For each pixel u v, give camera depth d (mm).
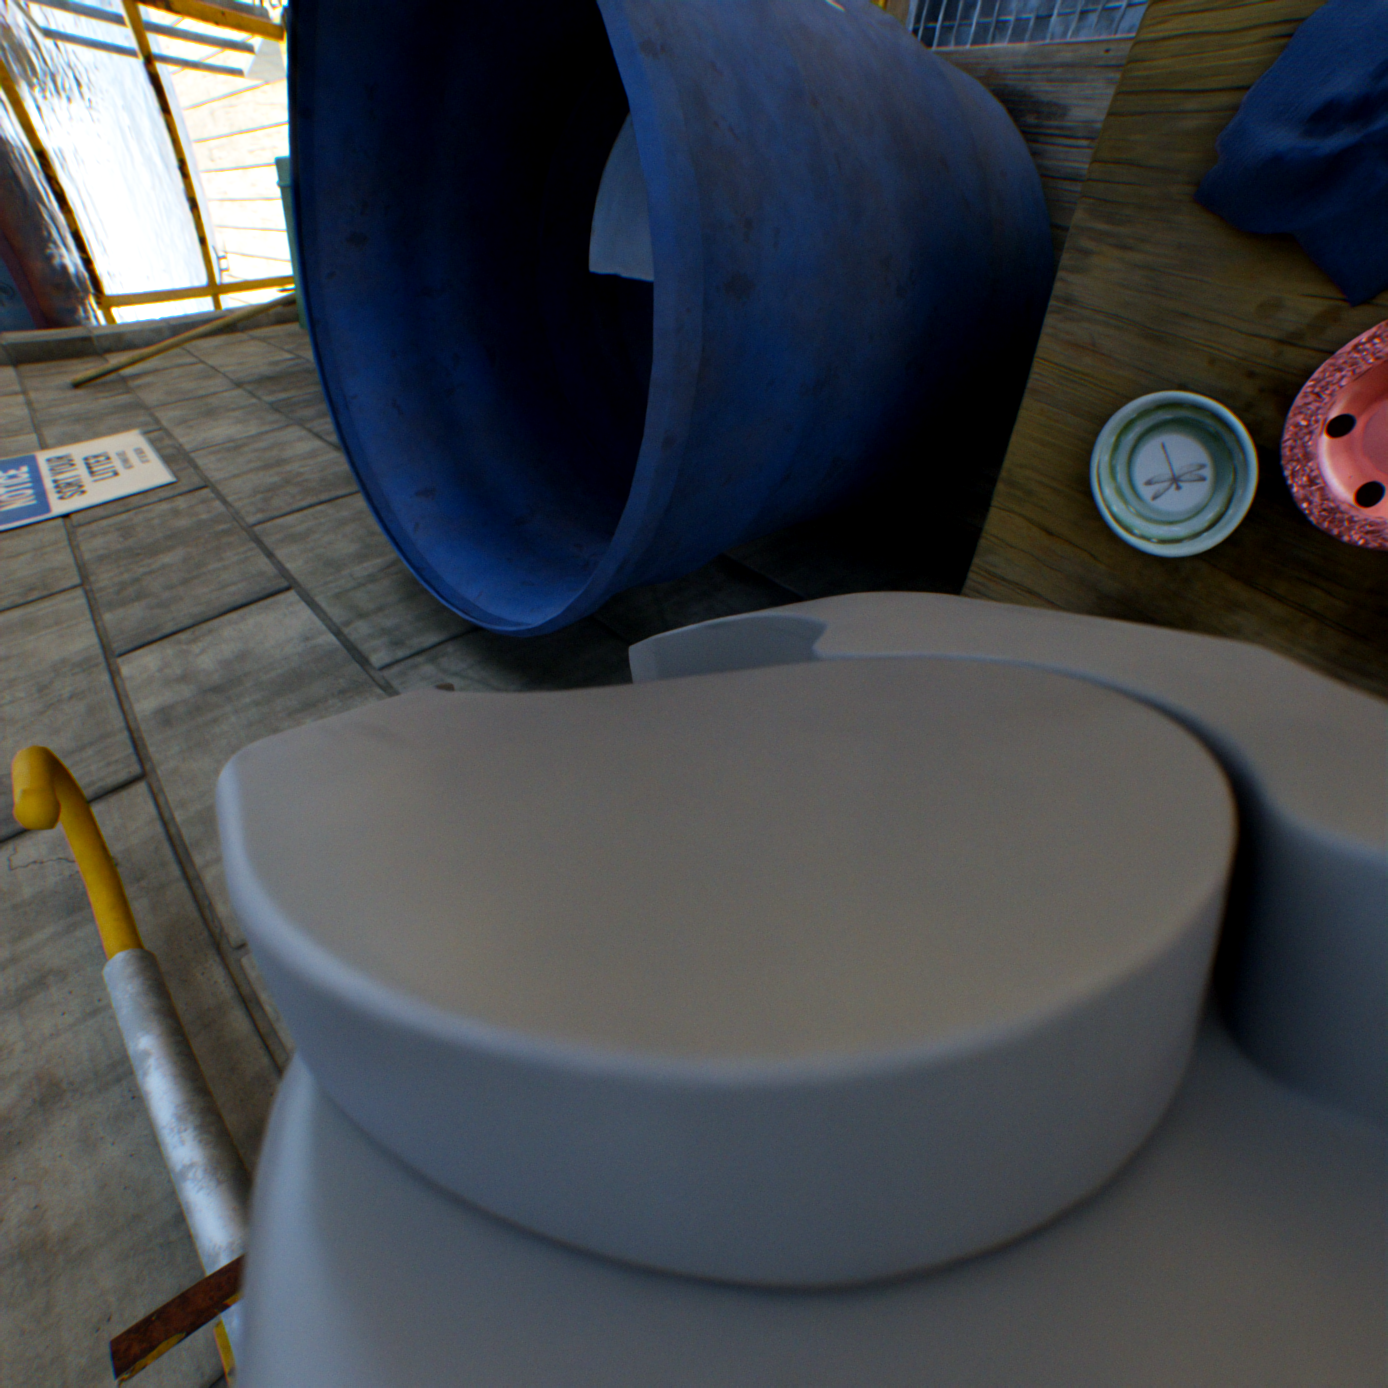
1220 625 375
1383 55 233
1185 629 393
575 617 505
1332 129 244
